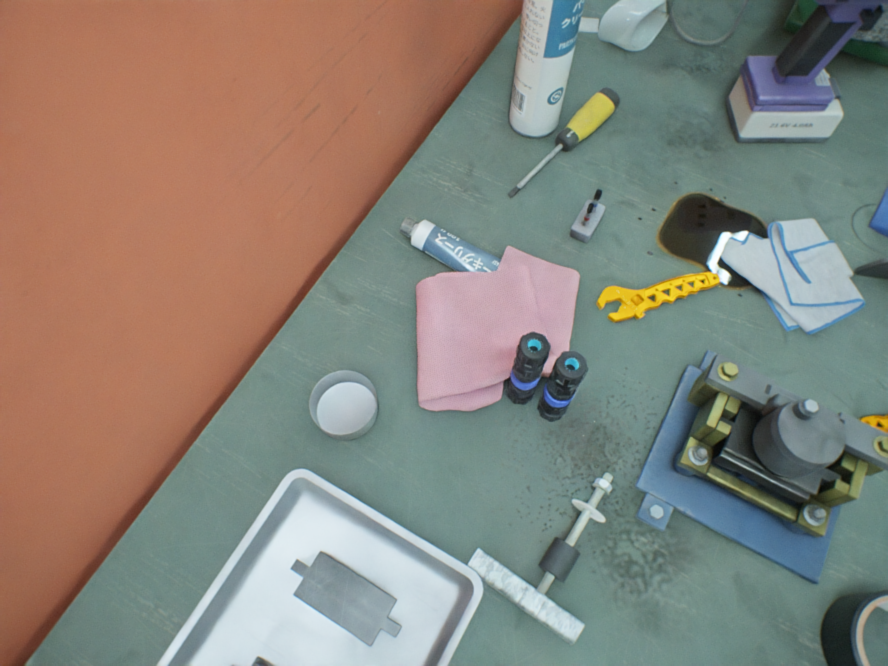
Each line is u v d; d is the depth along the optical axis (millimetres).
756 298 717
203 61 439
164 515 614
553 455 639
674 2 936
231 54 460
